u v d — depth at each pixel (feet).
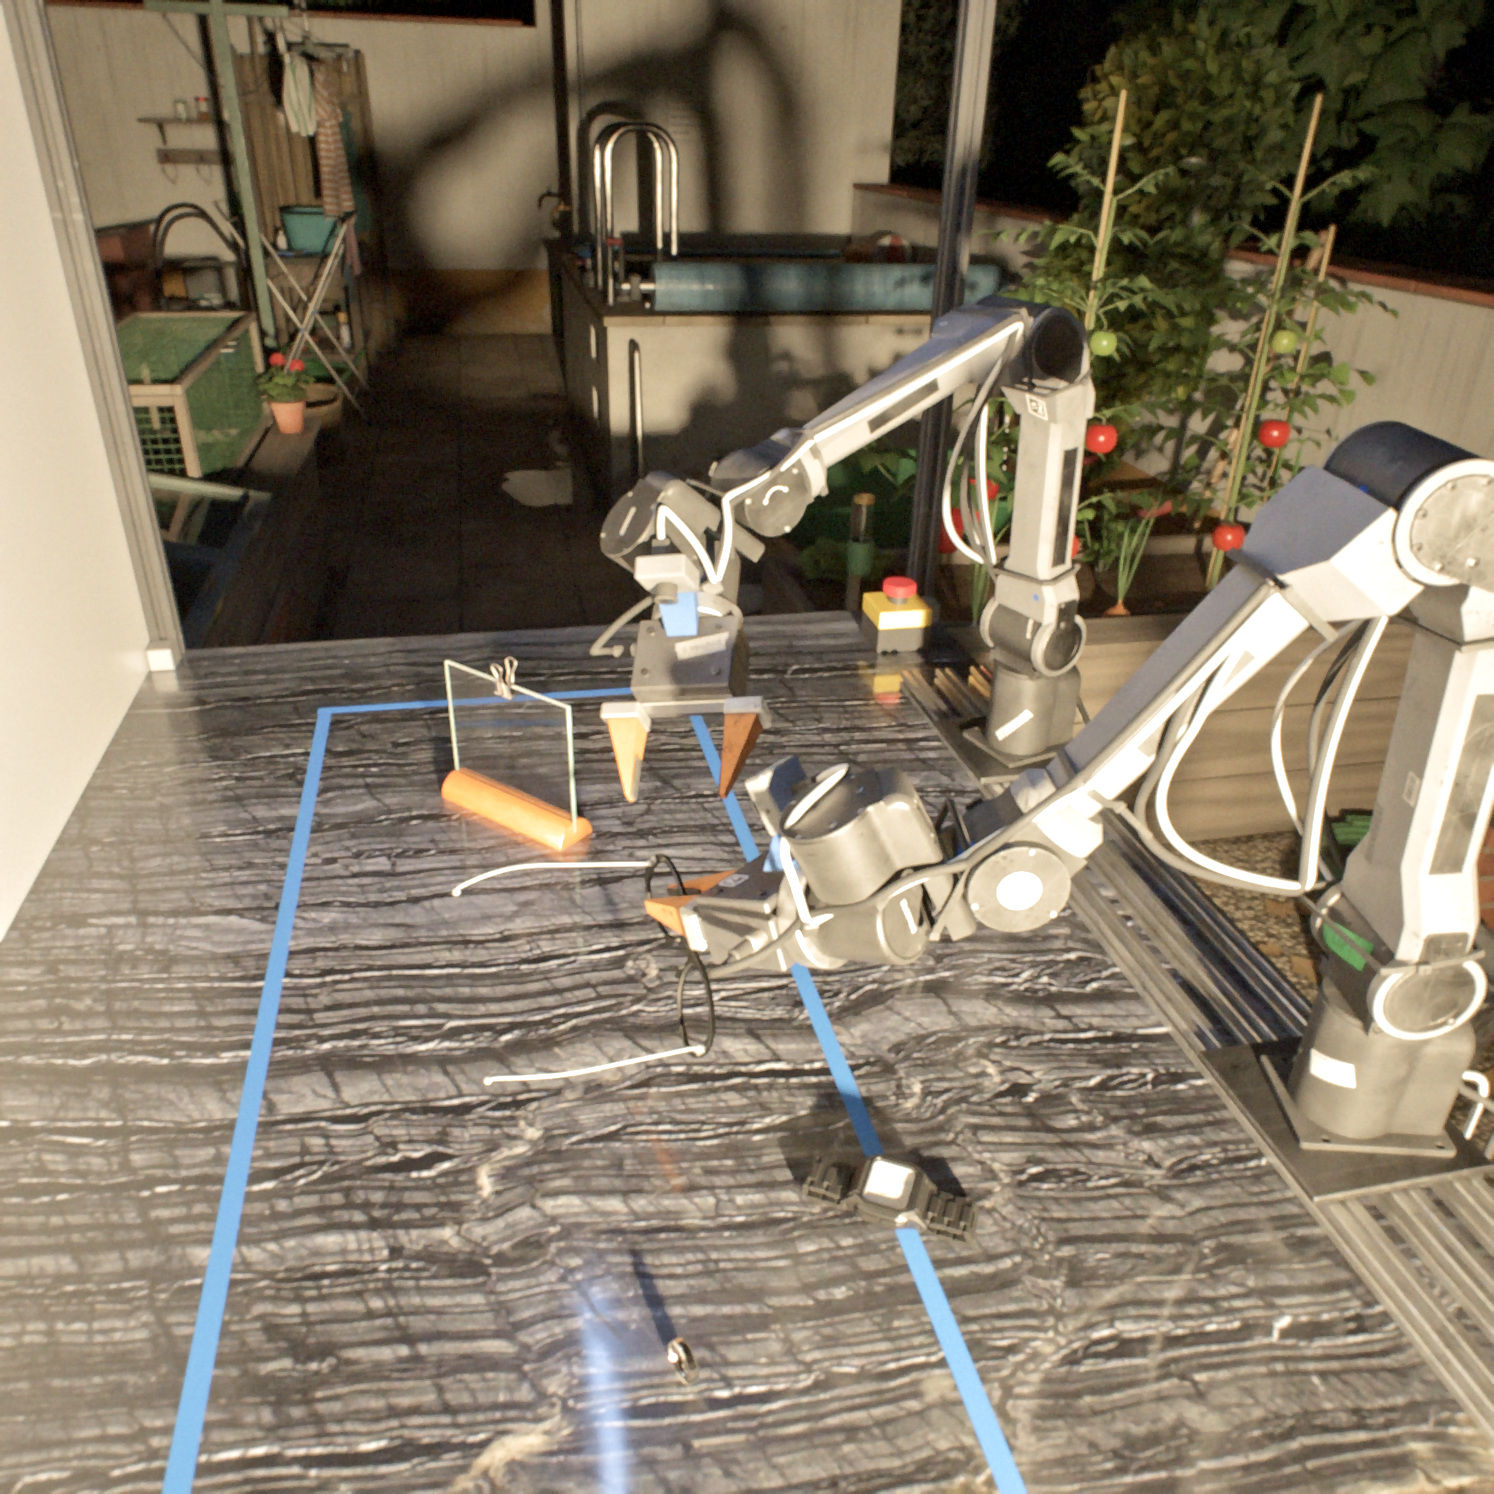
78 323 3.923
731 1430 1.919
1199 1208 2.342
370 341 24.460
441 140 26.905
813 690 4.437
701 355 15.096
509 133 27.136
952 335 3.064
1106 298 12.579
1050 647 3.596
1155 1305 2.145
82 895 3.164
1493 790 2.026
